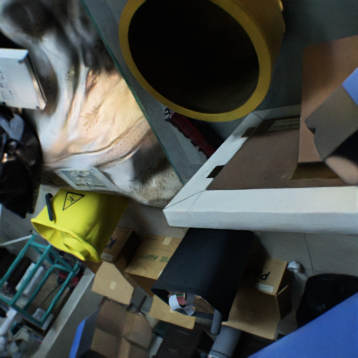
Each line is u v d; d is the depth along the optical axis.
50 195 2.437
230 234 1.924
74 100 0.923
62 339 3.812
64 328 3.831
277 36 0.237
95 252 2.142
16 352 4.585
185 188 0.274
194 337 3.725
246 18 0.206
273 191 0.222
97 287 3.045
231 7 0.205
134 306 4.707
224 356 3.197
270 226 0.212
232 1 0.202
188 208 0.248
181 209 0.250
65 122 0.982
